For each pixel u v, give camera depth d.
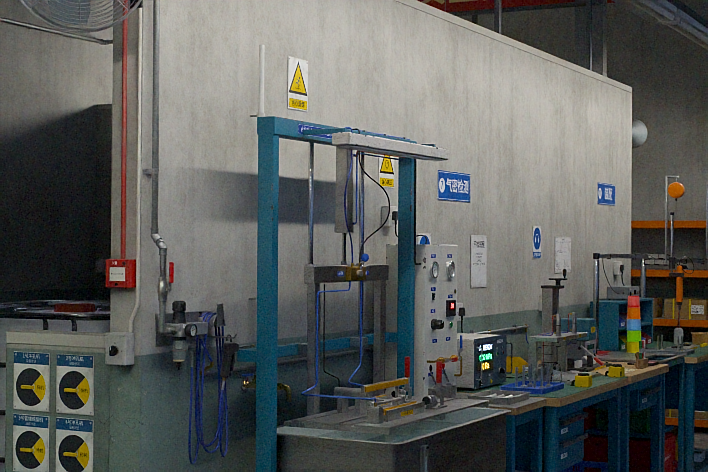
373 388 4.515
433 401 4.801
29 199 9.793
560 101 7.734
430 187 6.085
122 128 4.136
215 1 4.491
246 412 4.678
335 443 4.334
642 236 11.482
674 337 11.346
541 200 7.444
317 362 4.607
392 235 5.729
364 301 5.493
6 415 4.373
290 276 4.949
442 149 5.097
